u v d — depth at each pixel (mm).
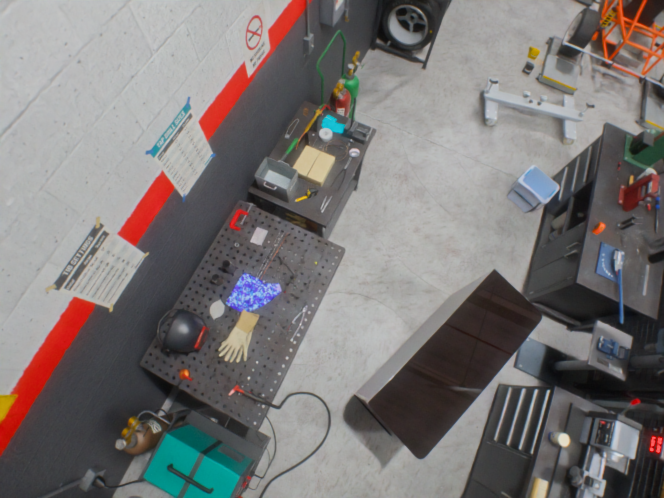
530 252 3266
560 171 3331
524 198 3249
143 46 1168
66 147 1063
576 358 2944
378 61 4027
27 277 1121
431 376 2061
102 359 1727
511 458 2218
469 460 2673
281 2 1863
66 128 1035
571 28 3920
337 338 2976
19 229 1025
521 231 3337
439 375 2064
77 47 953
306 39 2317
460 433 2739
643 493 1998
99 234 1360
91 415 1831
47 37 863
